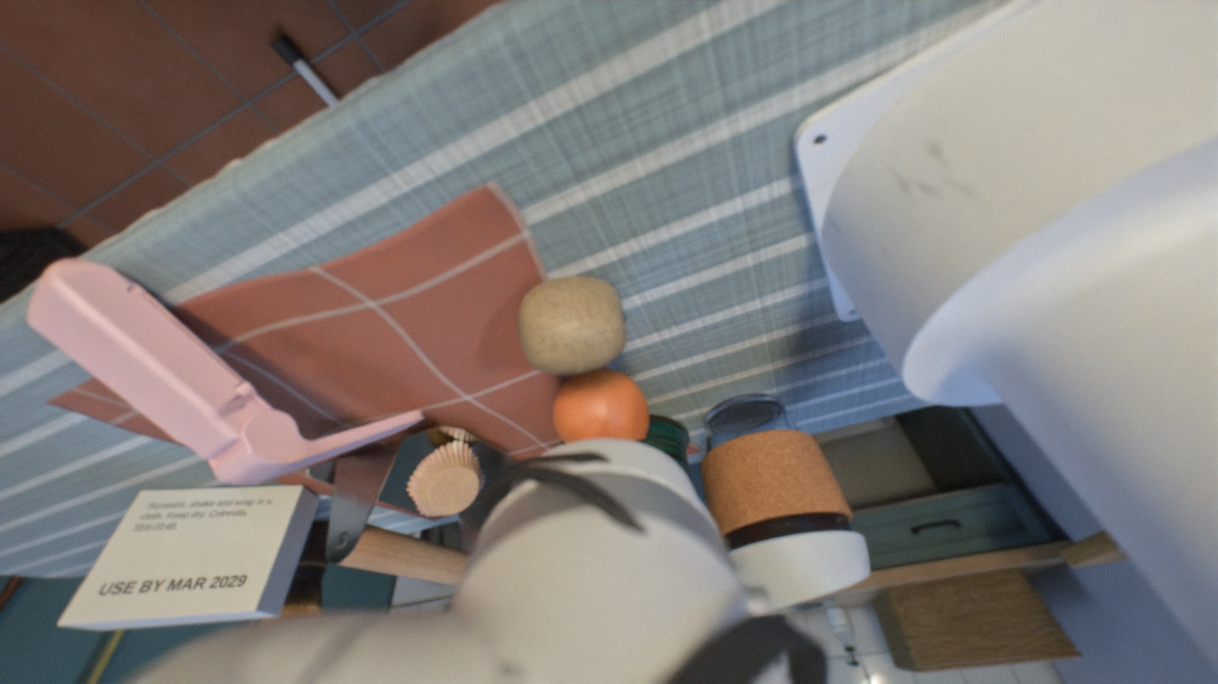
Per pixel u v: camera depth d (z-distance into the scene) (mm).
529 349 175
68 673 1365
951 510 1229
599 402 228
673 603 72
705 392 295
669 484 117
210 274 180
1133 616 967
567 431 234
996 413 1232
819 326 248
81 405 242
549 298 175
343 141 144
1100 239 105
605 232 182
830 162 160
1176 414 91
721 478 269
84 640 1416
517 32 125
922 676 1483
